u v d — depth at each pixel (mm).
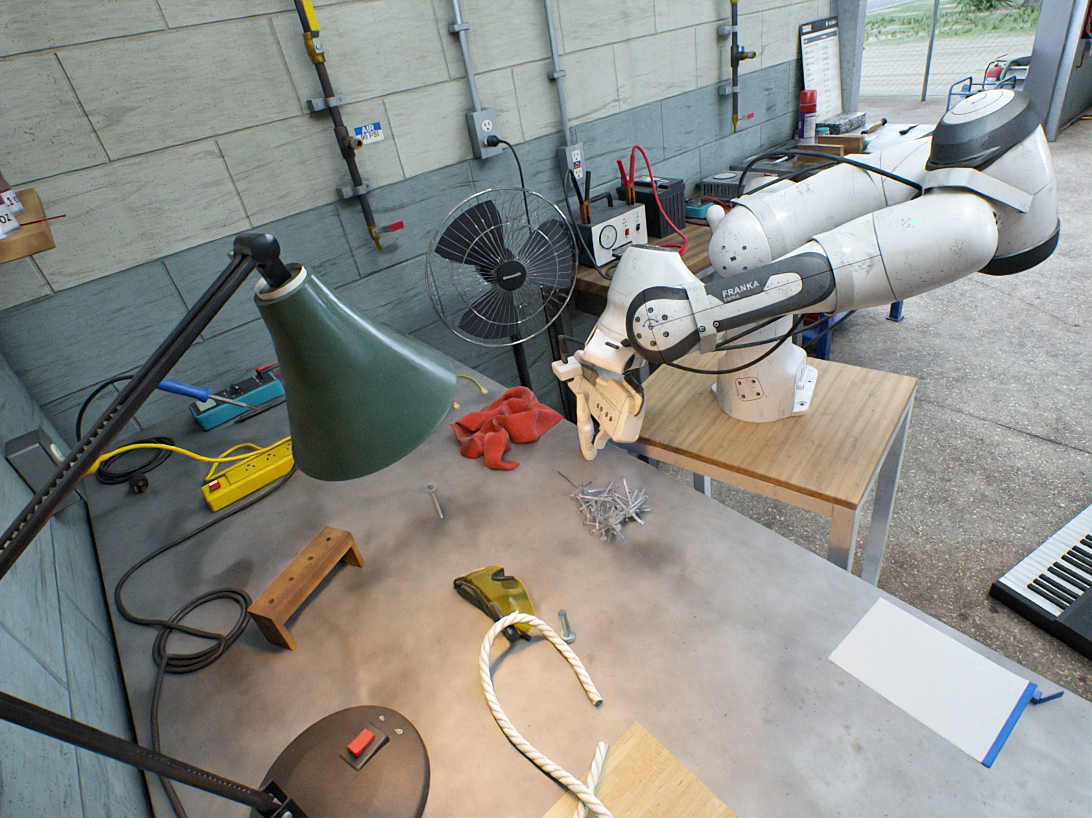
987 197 646
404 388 480
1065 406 2239
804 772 554
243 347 1452
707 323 728
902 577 1738
